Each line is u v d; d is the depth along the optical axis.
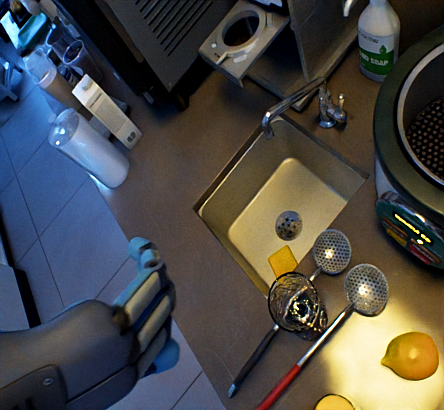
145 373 0.200
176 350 0.214
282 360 0.622
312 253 0.672
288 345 0.627
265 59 0.874
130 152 1.023
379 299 0.591
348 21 0.764
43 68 1.482
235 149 0.853
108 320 0.155
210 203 0.884
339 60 0.789
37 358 0.138
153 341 0.193
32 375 0.135
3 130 3.384
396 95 0.498
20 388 0.132
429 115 0.558
